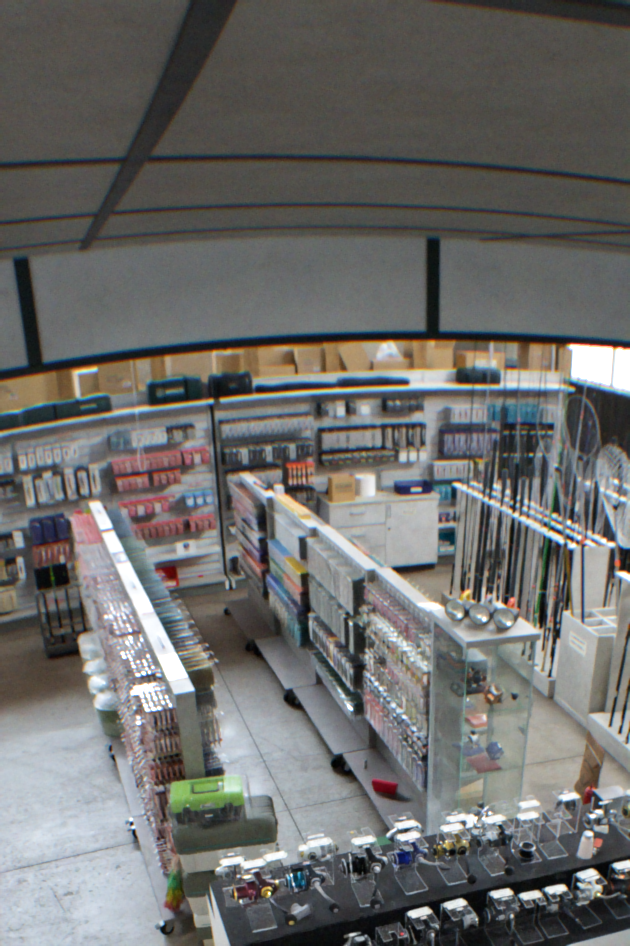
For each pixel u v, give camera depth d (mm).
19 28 415
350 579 5050
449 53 470
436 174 949
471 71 505
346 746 5818
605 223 1427
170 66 472
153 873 4802
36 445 7224
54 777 5879
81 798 5656
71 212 1137
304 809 5483
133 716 4291
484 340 2355
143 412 7367
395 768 5533
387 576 4866
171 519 8173
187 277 1997
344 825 5343
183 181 945
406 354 8273
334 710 6220
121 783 5781
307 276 2089
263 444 7803
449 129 680
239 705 6601
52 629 8071
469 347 9397
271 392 7440
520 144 738
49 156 719
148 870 4823
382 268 2128
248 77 512
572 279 2283
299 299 2130
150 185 955
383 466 8490
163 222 1429
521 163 845
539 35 438
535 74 508
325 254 2058
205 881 4065
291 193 1126
